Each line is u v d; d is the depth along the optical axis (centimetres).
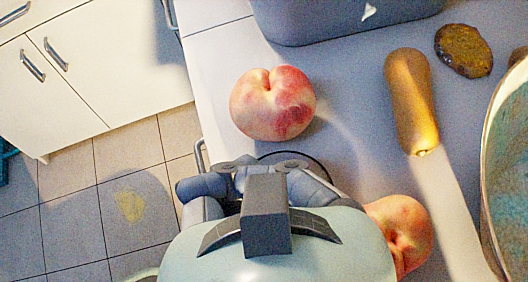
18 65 101.0
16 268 137.5
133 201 144.3
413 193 43.2
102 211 144.0
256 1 44.5
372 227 14.3
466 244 40.0
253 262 11.6
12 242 142.5
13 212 148.3
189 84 137.7
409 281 39.3
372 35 52.8
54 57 99.8
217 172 20.9
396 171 44.6
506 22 51.7
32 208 148.0
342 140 46.9
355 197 43.9
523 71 31.8
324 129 47.8
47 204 148.0
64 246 139.6
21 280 135.2
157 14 104.9
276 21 47.2
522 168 42.2
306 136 47.7
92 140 157.7
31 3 84.9
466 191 42.4
